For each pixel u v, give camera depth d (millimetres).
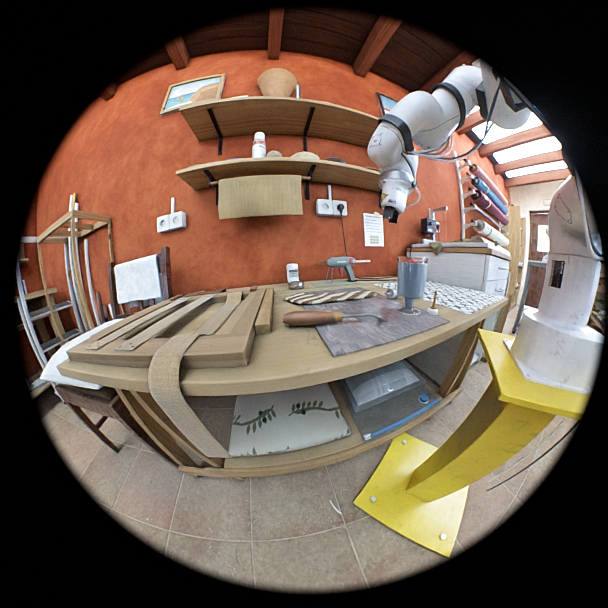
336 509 231
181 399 117
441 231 983
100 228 411
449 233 1013
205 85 309
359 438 384
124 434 299
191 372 140
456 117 90
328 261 665
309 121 484
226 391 136
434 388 674
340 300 389
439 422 465
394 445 425
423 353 838
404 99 103
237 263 730
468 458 126
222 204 514
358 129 529
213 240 668
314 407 473
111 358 110
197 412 592
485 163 940
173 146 435
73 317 423
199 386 128
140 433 212
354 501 247
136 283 492
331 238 807
